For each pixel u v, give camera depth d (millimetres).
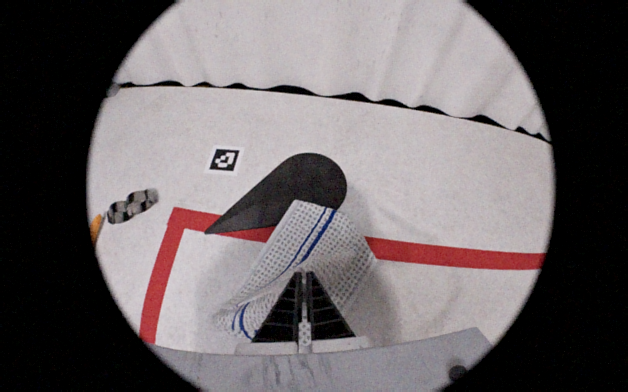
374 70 470
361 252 349
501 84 441
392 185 422
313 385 51
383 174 433
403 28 373
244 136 461
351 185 417
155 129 461
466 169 452
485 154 477
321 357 59
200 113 488
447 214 398
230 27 400
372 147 464
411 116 518
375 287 333
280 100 519
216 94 521
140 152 429
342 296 322
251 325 230
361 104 527
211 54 454
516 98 455
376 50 431
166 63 492
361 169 436
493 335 295
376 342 295
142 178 400
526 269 349
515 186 440
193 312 299
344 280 333
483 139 500
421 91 489
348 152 455
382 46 415
